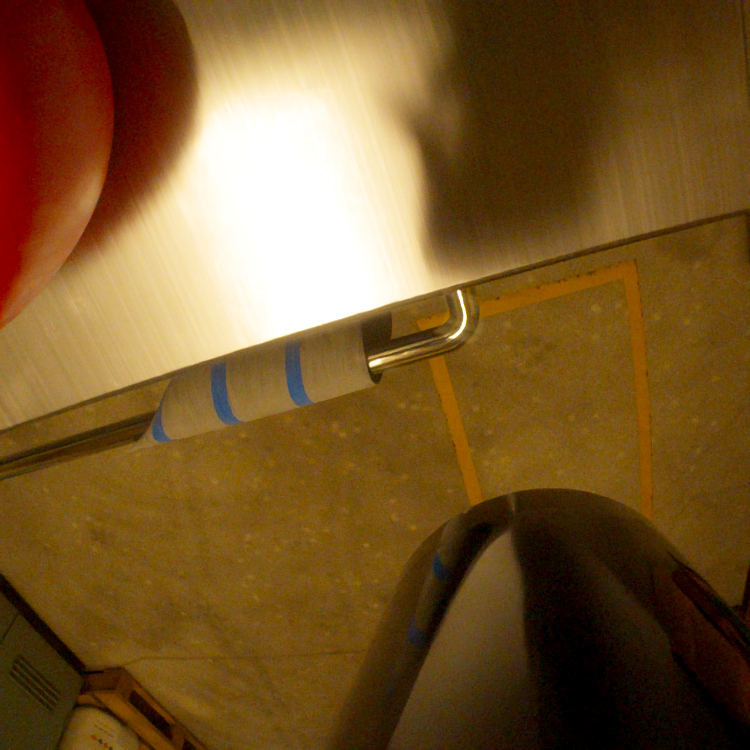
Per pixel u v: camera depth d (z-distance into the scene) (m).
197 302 0.208
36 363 0.221
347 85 0.171
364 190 0.188
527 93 0.171
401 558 1.489
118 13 0.158
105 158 0.151
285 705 1.877
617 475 1.353
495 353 1.198
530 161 0.182
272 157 0.183
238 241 0.197
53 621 1.697
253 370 0.289
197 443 1.320
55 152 0.115
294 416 1.279
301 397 0.286
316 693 1.829
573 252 0.197
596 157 0.180
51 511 1.445
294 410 1.272
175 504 1.413
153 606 1.619
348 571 1.515
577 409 1.262
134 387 0.227
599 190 0.185
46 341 0.216
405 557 1.487
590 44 0.161
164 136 0.179
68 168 0.125
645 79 0.165
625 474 1.352
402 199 0.189
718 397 1.242
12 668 1.451
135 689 1.848
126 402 1.269
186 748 2.074
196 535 1.464
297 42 0.164
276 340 0.216
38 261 0.131
